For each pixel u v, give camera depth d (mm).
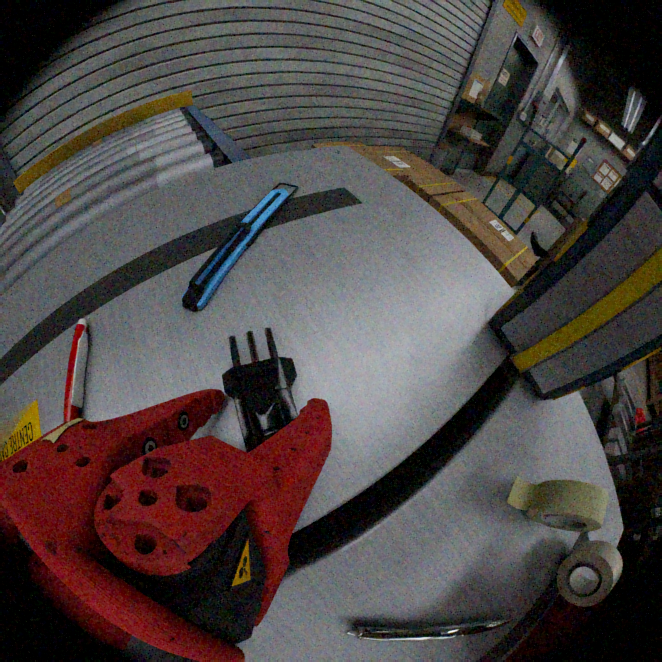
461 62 903
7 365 73
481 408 139
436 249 184
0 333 79
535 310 113
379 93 1068
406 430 114
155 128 300
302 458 56
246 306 134
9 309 92
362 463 104
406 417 118
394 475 115
